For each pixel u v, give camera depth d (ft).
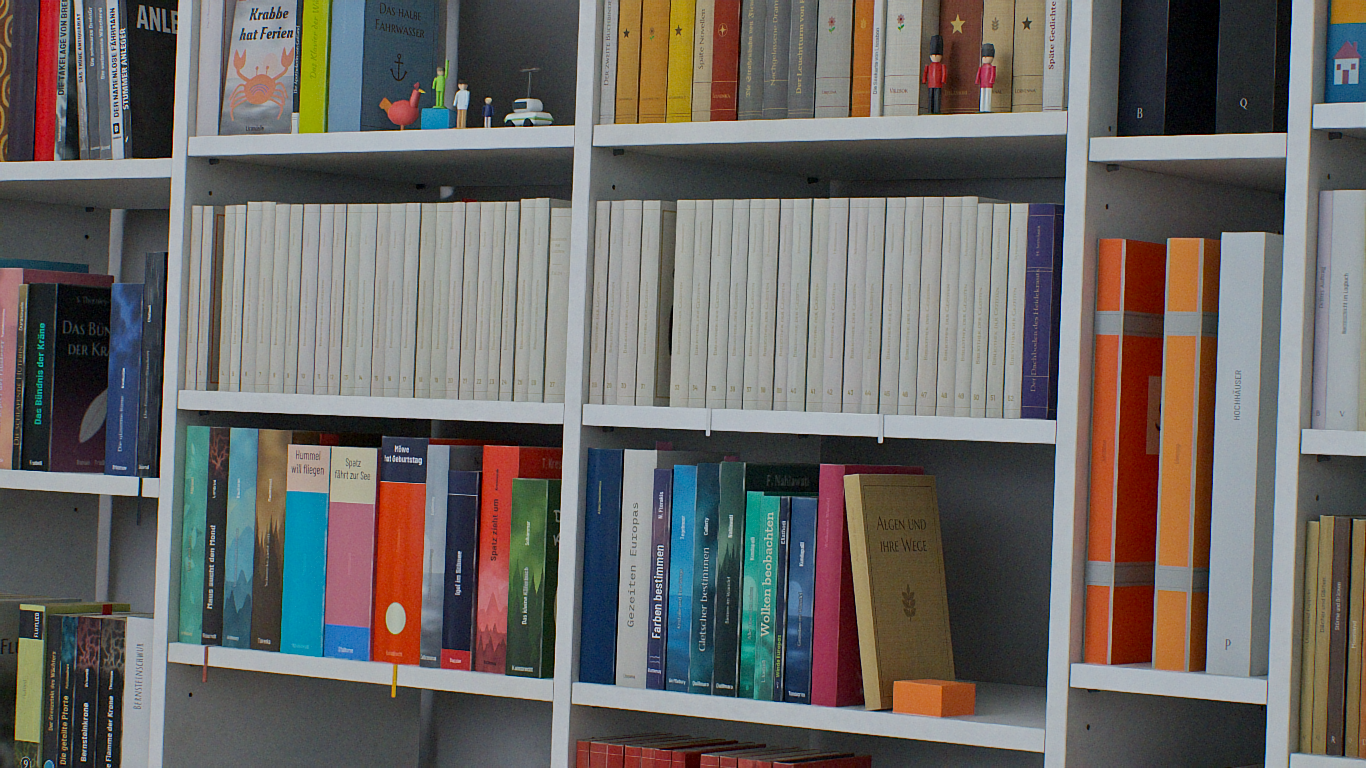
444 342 10.085
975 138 9.002
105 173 10.946
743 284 9.428
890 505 9.283
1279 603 8.359
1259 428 8.500
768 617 9.322
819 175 10.547
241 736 10.993
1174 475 8.604
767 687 9.316
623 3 9.711
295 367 10.450
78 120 11.156
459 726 11.766
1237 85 8.527
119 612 11.324
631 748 9.606
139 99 10.954
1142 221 8.990
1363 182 8.616
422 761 11.863
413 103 10.270
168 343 10.737
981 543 10.504
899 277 9.115
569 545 9.724
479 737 11.709
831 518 9.215
